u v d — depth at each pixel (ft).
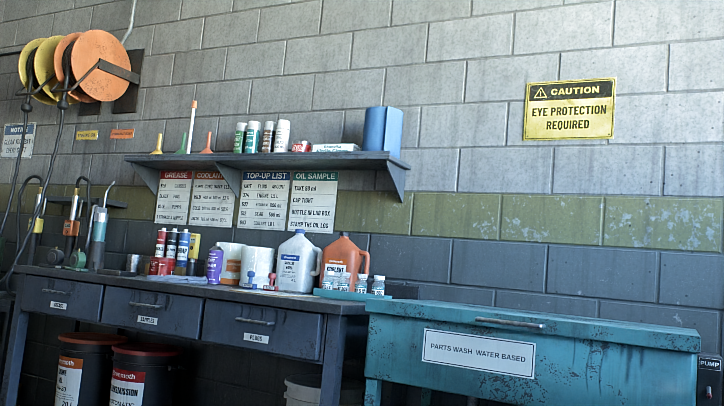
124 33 12.490
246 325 7.242
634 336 5.223
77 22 13.275
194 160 10.033
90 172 12.380
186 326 7.674
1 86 14.291
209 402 10.164
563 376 5.487
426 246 8.743
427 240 8.748
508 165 8.347
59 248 12.513
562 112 8.089
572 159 7.961
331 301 7.230
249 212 10.307
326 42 10.075
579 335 5.429
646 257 7.389
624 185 7.620
